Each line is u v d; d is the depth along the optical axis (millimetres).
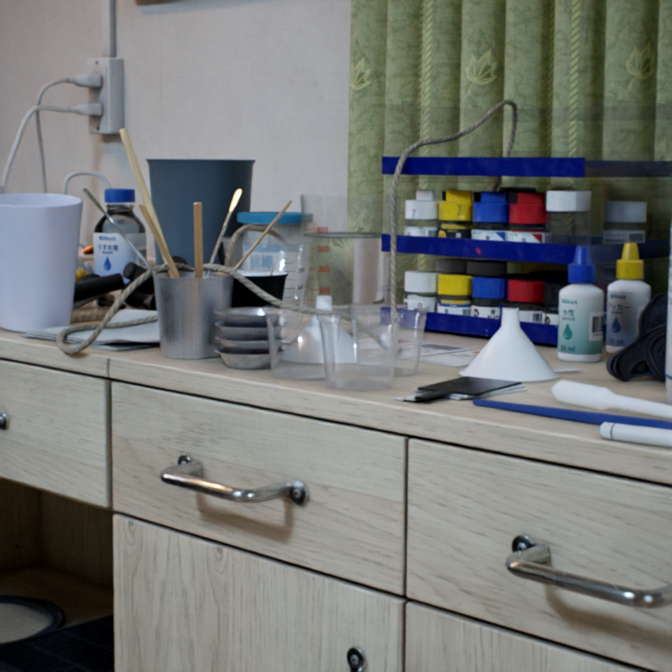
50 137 1961
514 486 773
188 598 984
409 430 824
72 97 1917
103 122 1833
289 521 904
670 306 804
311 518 889
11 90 2019
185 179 1451
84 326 1125
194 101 1739
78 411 1059
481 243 1132
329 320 911
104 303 1314
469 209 1167
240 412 929
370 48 1472
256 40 1652
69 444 1071
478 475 791
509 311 937
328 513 878
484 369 928
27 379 1104
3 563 1868
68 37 1912
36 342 1100
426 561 824
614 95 1243
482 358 936
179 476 921
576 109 1281
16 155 2024
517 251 1108
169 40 1763
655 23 1250
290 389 893
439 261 1231
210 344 1018
